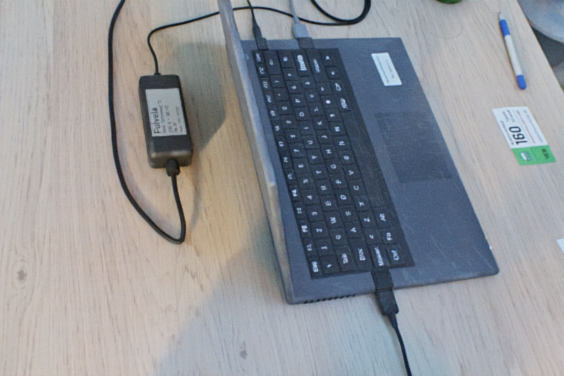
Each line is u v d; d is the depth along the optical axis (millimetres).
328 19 828
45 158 634
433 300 638
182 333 568
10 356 529
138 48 735
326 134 706
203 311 583
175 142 642
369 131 723
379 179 689
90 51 719
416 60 820
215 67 744
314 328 596
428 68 817
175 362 553
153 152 632
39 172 625
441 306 636
